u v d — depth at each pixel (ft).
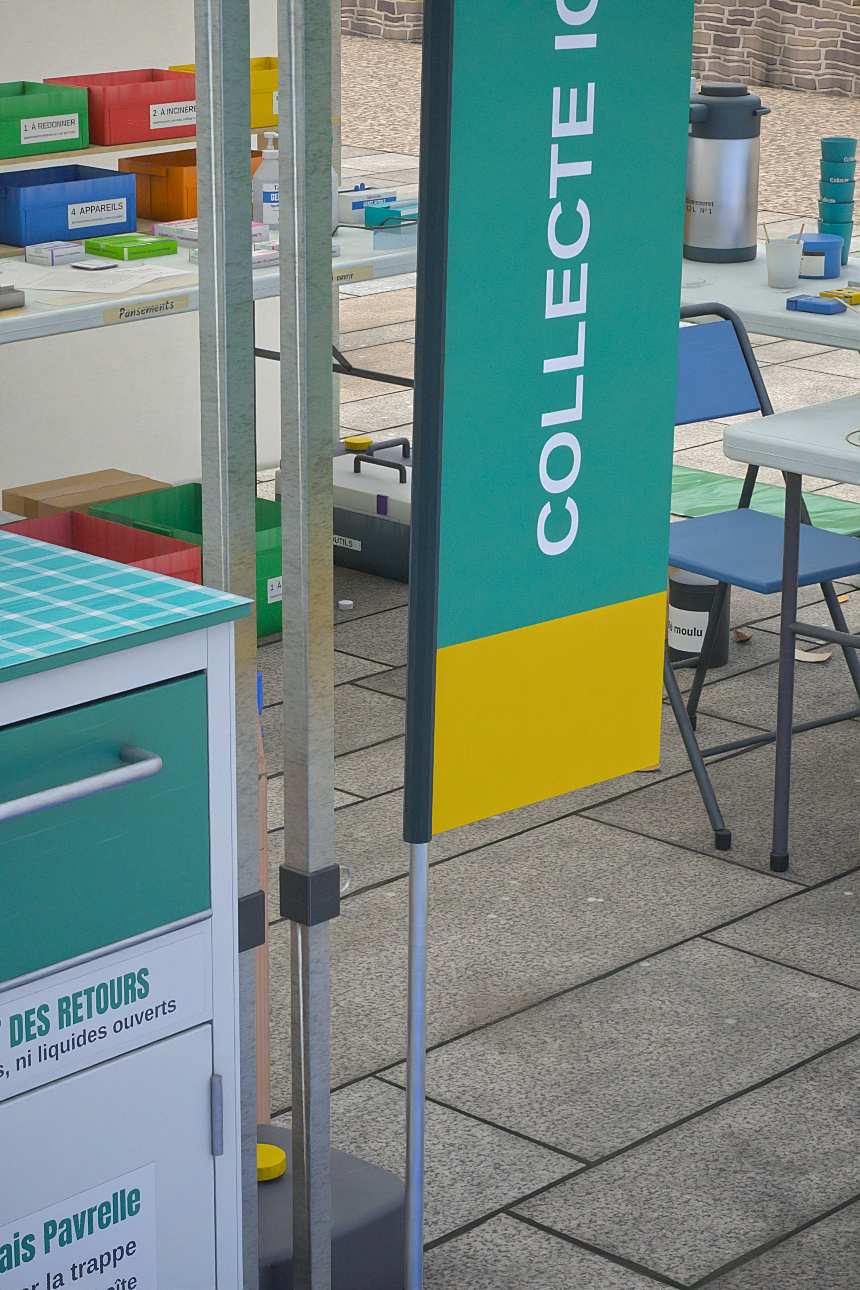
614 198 10.239
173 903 8.374
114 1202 8.435
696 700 18.807
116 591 8.391
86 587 8.428
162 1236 8.600
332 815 10.946
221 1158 8.720
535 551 10.305
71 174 21.649
